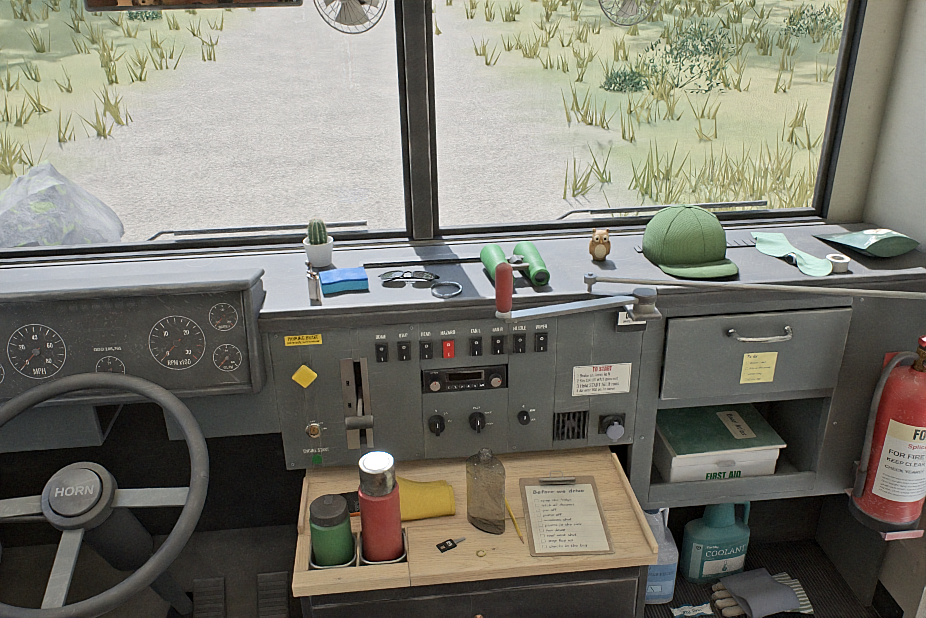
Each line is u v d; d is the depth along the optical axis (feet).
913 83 6.157
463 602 5.267
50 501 4.503
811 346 5.826
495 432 5.905
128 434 6.601
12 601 6.773
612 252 6.239
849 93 6.436
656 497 6.333
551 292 5.460
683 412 6.852
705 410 6.874
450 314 5.407
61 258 6.347
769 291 5.592
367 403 5.676
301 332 5.391
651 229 6.027
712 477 6.452
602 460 6.119
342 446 5.817
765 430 6.589
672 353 5.726
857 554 7.178
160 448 6.690
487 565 5.129
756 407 7.157
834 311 5.718
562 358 5.694
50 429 5.506
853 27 6.311
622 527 5.430
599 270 5.919
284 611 6.625
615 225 6.824
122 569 5.277
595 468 6.025
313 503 5.136
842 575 7.449
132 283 5.178
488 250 5.869
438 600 5.236
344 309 5.309
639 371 5.812
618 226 6.802
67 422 5.497
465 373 5.651
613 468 6.021
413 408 5.742
